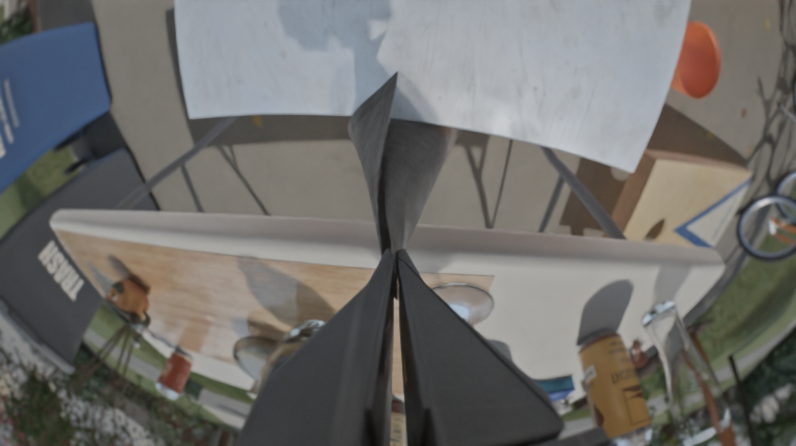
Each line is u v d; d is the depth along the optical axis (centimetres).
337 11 13.8
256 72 16.6
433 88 17.3
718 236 87.2
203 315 31.9
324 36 15.0
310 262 21.8
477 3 13.0
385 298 6.8
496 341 28.8
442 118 18.7
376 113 14.8
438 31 14.6
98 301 69.4
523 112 17.7
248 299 26.9
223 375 55.2
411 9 13.7
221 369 51.2
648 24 10.7
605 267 20.2
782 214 51.7
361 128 16.8
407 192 12.7
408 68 16.5
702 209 68.8
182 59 15.1
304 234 21.5
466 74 16.4
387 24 14.4
